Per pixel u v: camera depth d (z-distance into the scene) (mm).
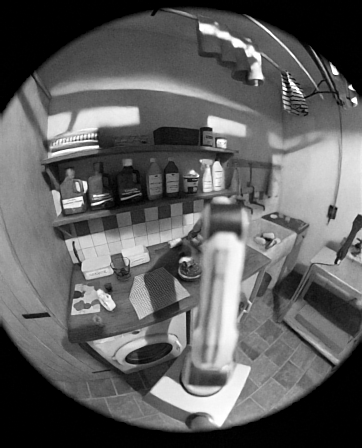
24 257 321
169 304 667
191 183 999
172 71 781
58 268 613
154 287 774
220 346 238
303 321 998
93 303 620
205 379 223
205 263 310
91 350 555
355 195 966
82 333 445
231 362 255
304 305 1223
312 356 713
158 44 621
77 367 492
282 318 1181
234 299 277
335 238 1272
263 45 595
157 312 621
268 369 772
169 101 877
